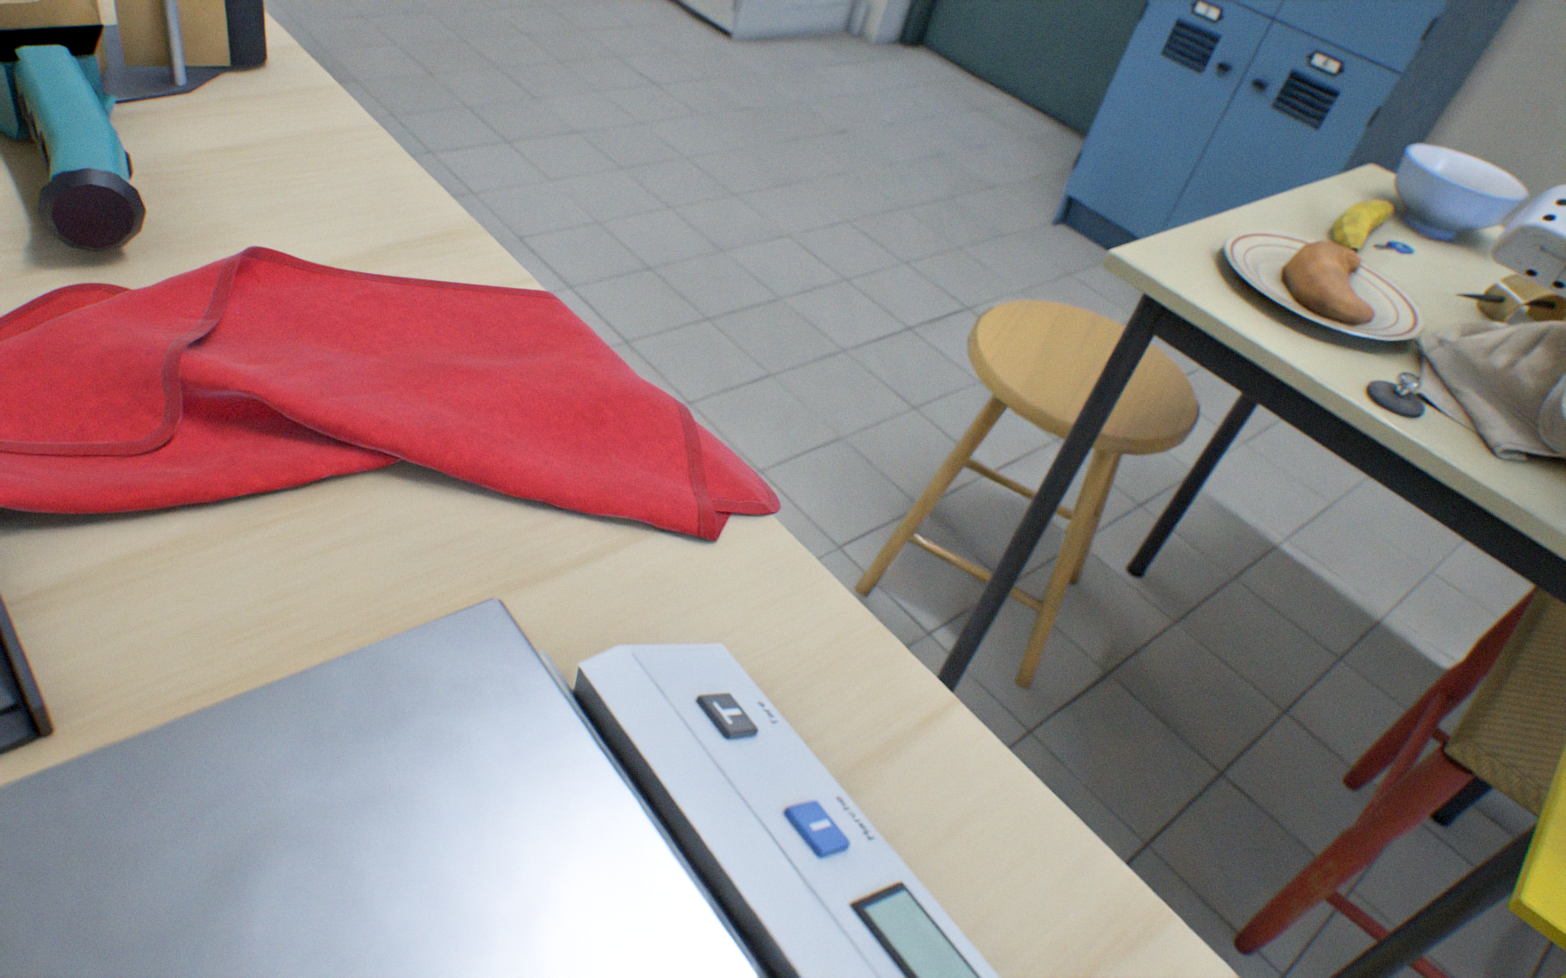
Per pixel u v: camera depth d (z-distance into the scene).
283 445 0.403
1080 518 1.419
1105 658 1.634
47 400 0.395
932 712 0.373
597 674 0.304
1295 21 2.220
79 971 0.215
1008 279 2.538
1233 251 1.045
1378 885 1.409
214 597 0.350
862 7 3.663
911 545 1.747
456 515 0.401
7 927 0.218
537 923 0.240
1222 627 1.741
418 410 0.422
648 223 2.403
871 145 3.001
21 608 0.333
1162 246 1.059
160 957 0.220
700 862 0.276
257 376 0.404
